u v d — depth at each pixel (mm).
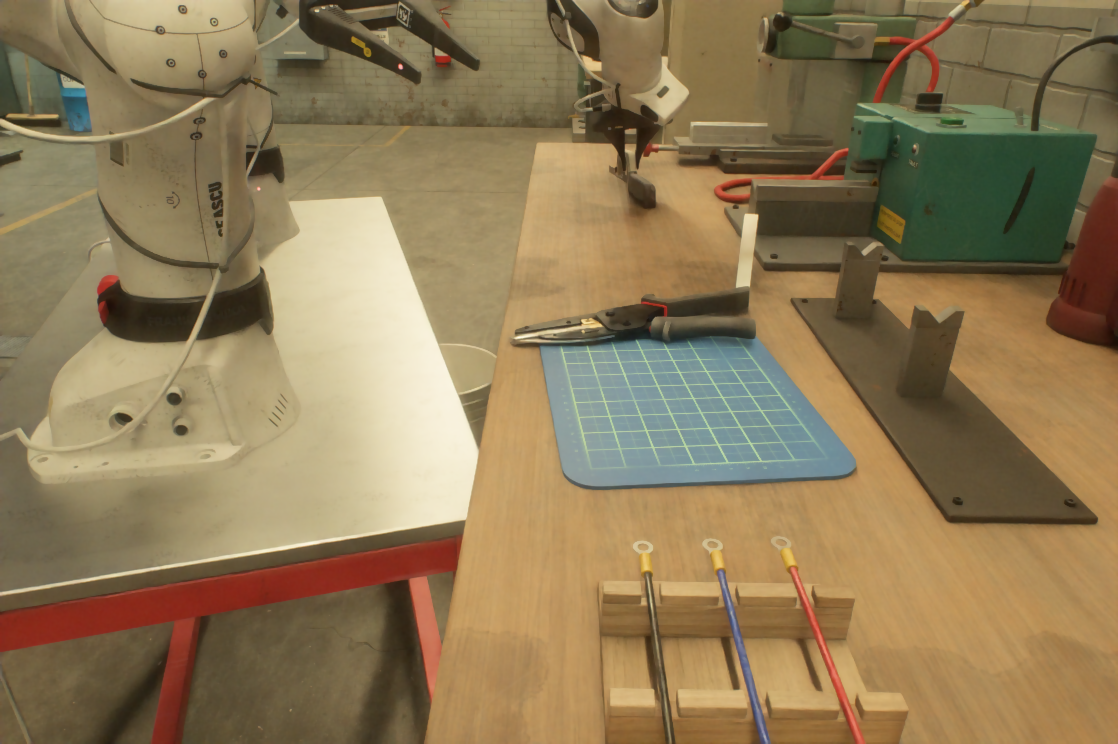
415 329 937
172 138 554
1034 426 640
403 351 881
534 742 366
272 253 1194
